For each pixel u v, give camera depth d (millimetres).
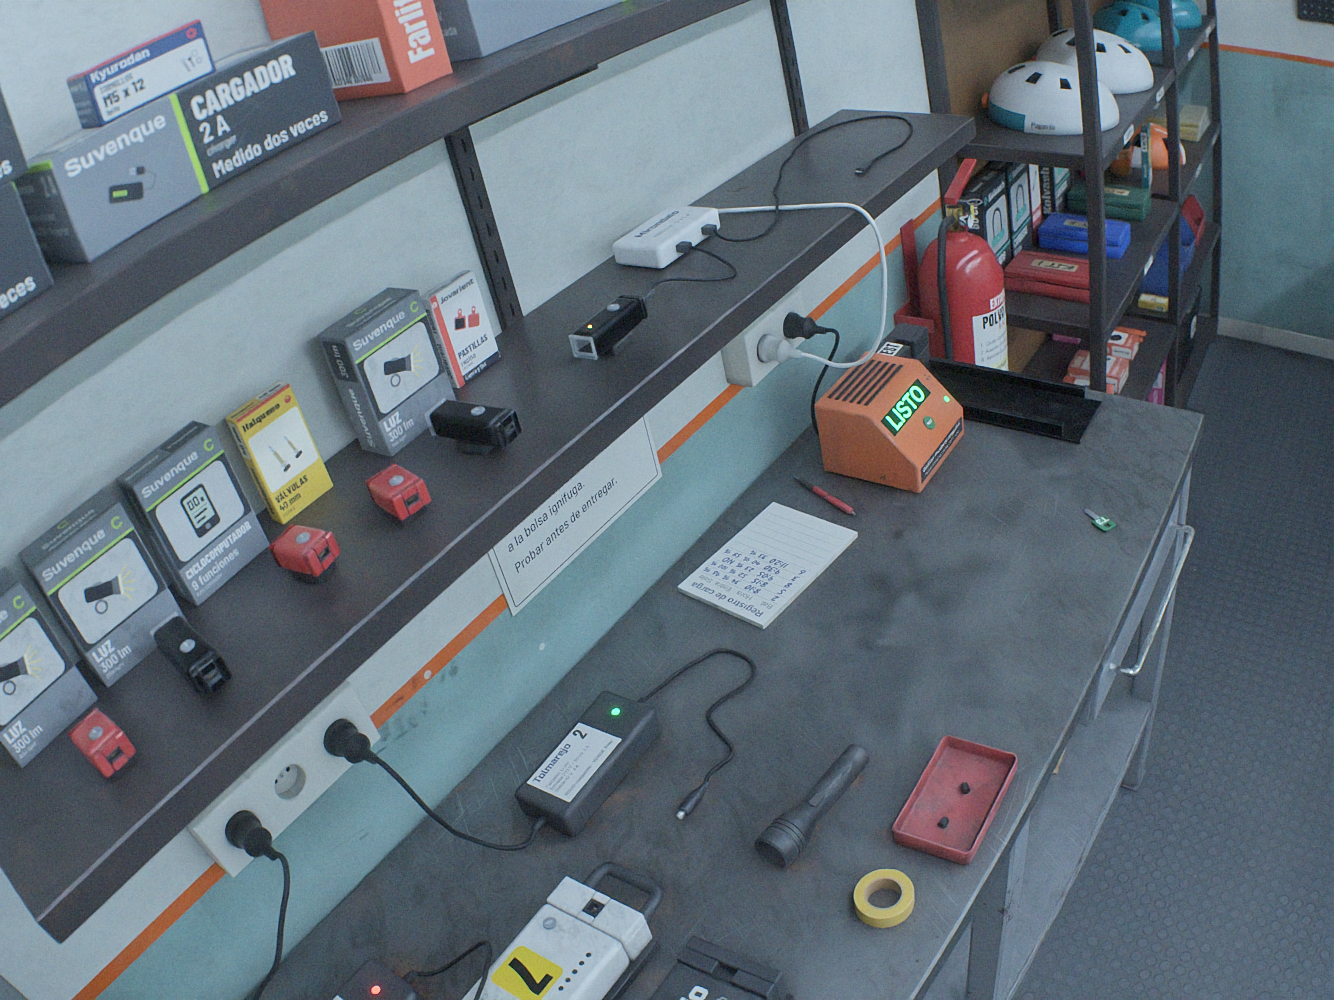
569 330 1072
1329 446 2690
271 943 1028
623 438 1327
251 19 785
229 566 831
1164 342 2483
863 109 1631
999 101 1882
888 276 1819
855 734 1159
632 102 1198
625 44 826
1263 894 1683
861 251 1721
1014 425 1555
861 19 1569
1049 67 1823
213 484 803
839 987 905
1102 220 1743
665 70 1230
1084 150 1677
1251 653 2179
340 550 805
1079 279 1979
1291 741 1948
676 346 994
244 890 988
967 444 1557
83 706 725
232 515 824
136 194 588
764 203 1261
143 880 882
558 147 1123
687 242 1147
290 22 764
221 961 974
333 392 966
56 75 658
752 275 1092
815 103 1513
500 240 1075
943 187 1910
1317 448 2697
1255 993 1521
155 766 663
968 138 1415
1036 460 1489
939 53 1743
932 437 1492
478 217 1043
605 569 1363
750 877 1033
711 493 1519
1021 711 1127
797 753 1156
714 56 1298
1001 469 1490
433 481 889
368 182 937
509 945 950
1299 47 2512
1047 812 1692
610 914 959
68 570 699
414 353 933
